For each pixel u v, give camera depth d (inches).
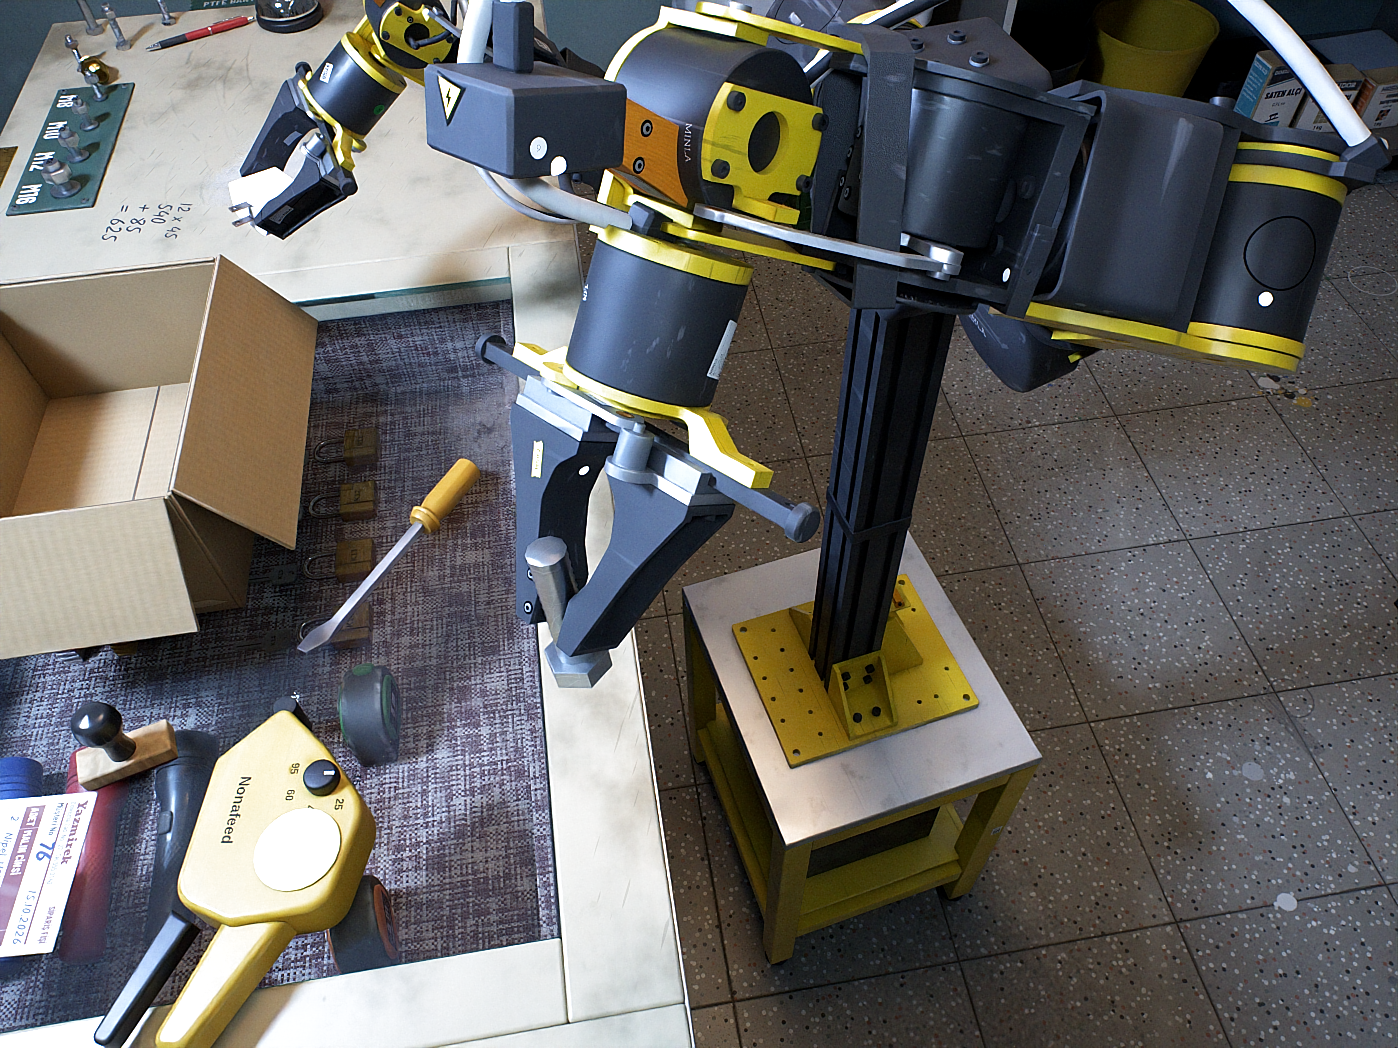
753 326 93.01
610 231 13.73
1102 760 66.48
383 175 45.15
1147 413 85.45
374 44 32.49
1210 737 67.35
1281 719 68.05
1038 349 22.88
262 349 32.59
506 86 10.73
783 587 52.63
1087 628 72.67
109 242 42.51
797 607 51.08
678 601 74.70
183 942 24.21
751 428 85.21
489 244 41.97
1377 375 87.71
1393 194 103.58
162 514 27.13
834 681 46.62
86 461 34.58
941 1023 57.02
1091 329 15.04
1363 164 14.48
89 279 33.05
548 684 29.31
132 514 27.03
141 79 50.64
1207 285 15.19
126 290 33.57
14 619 27.43
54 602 27.43
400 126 47.58
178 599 27.81
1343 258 97.47
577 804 27.08
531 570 15.26
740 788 59.46
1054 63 98.86
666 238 14.21
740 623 50.87
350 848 24.97
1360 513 78.59
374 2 30.51
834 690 47.02
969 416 85.61
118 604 27.65
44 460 34.64
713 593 52.48
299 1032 23.78
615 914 25.31
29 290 33.01
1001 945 59.52
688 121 12.73
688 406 14.35
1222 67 108.46
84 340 34.80
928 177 13.59
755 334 92.34
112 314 34.19
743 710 48.35
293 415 32.30
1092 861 62.44
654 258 13.40
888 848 56.81
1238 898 60.92
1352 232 99.89
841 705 46.57
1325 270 96.42
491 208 43.50
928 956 59.21
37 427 35.45
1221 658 70.97
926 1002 57.70
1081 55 94.85
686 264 13.41
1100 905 60.81
